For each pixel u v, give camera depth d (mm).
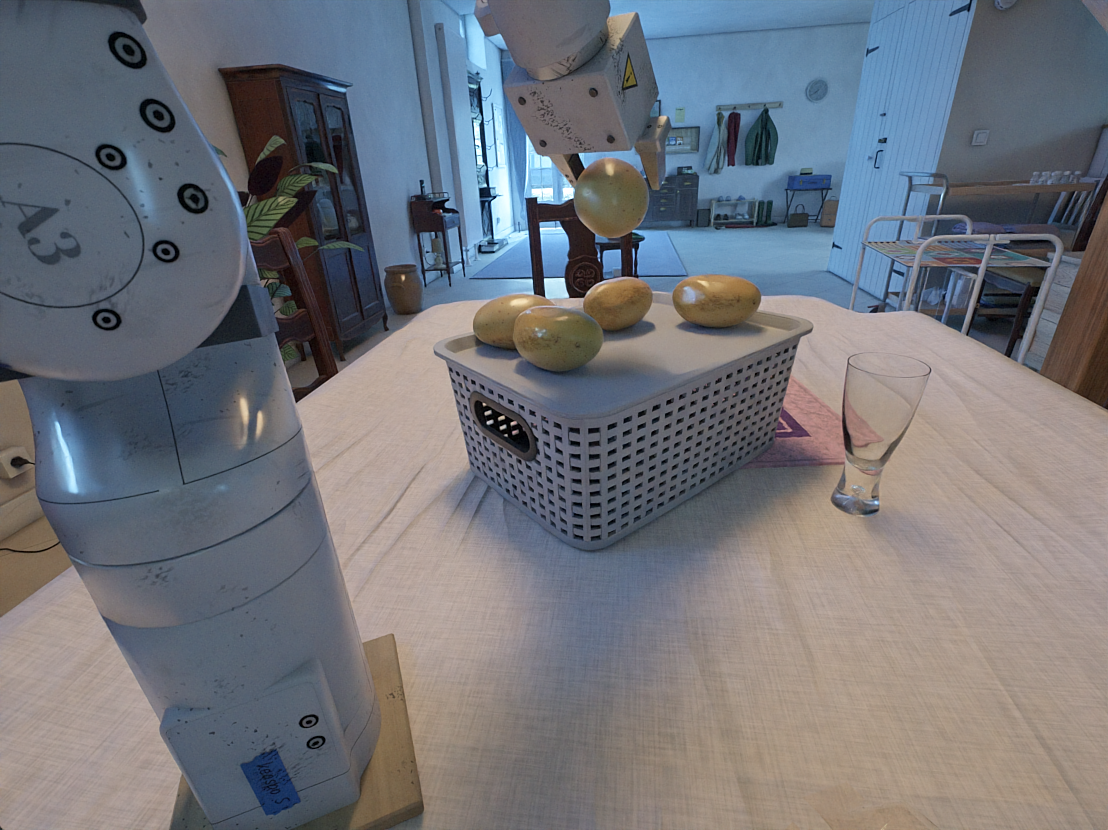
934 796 274
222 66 2689
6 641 363
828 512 492
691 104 8275
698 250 6617
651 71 396
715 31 7722
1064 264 2362
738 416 517
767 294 4401
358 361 864
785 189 8518
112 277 143
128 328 150
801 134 8255
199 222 153
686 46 7964
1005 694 323
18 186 128
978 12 2997
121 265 143
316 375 3088
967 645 355
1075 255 2335
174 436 200
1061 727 303
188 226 151
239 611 209
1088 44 2994
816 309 1085
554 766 295
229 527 197
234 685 219
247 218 2021
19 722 320
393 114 4613
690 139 8448
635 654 360
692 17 6888
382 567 449
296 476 222
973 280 3040
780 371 586
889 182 3950
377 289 3706
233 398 219
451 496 542
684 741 305
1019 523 466
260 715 229
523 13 327
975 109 3189
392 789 277
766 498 516
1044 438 576
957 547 442
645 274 5330
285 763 245
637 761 296
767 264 5591
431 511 520
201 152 153
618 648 365
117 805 286
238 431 208
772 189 8636
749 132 8180
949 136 3264
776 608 391
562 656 361
